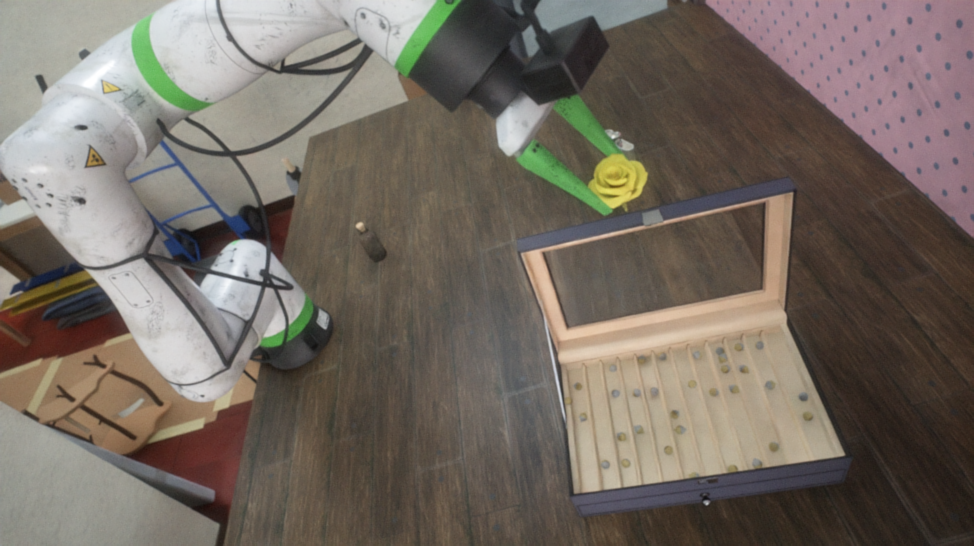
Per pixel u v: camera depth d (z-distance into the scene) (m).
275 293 1.016
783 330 0.787
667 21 1.622
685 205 0.680
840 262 0.907
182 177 3.030
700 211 0.667
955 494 0.646
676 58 1.472
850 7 0.983
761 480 0.682
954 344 0.762
